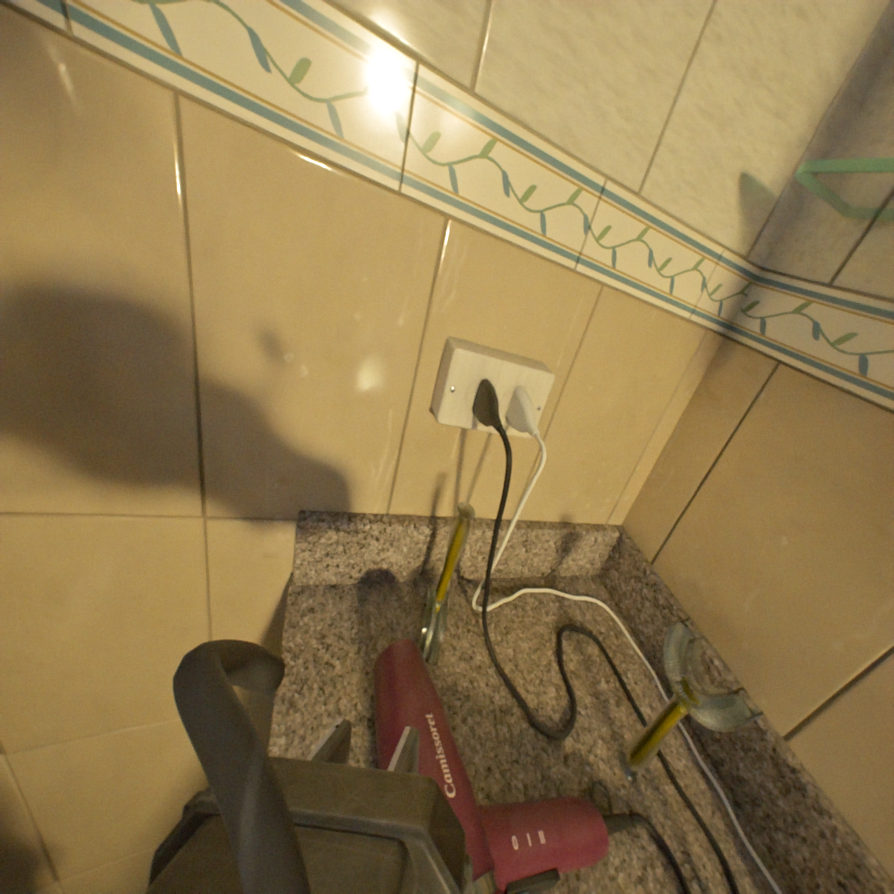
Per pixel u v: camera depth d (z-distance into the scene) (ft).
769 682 1.357
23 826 1.619
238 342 1.008
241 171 0.848
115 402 0.986
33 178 0.766
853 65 1.221
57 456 1.005
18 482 1.007
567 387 1.452
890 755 1.099
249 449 1.157
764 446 1.427
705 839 1.245
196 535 1.239
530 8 0.878
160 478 1.114
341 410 1.194
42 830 1.667
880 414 1.160
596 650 1.673
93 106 0.744
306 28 0.776
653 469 1.870
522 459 1.558
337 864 0.374
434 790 0.460
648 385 1.592
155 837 1.979
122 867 2.002
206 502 1.195
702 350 1.596
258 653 0.232
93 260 0.845
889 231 1.183
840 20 1.133
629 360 1.490
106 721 1.496
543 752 1.261
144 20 0.713
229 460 1.154
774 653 1.349
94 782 1.636
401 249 1.027
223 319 0.972
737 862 1.232
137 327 0.925
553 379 1.286
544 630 1.654
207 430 1.091
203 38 0.742
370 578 1.505
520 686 1.411
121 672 1.407
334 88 0.831
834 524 1.230
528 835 0.952
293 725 1.078
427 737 0.944
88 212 0.808
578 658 1.604
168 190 0.828
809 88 1.198
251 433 1.136
